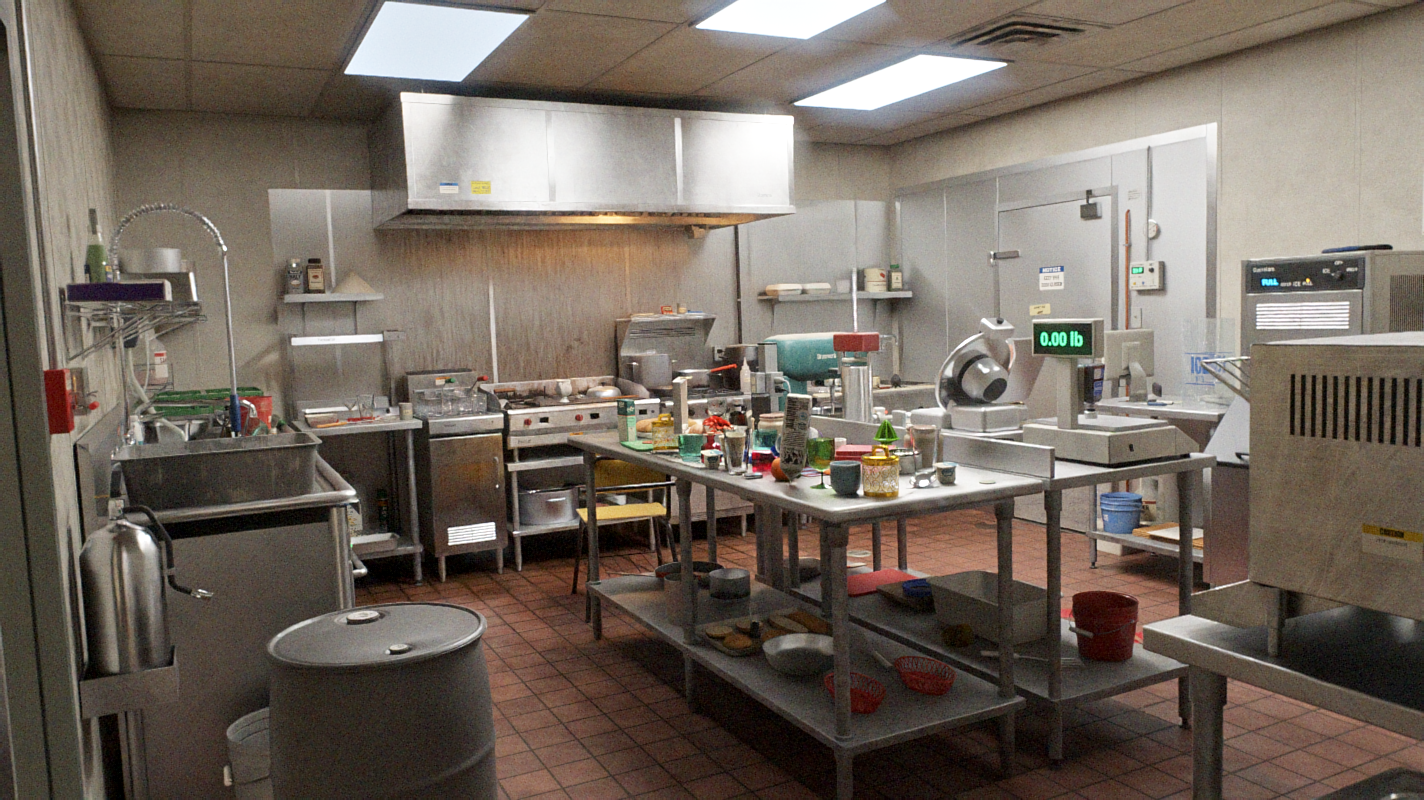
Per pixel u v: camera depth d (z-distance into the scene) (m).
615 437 4.341
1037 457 2.962
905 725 2.827
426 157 4.986
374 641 2.199
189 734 2.825
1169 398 5.321
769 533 4.419
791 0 3.879
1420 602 1.208
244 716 2.757
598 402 6.001
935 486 2.870
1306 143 4.757
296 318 5.797
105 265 2.965
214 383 5.628
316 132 5.785
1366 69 4.494
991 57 4.949
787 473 2.951
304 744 2.069
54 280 2.546
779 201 5.897
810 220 7.301
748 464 3.398
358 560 3.234
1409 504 1.211
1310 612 1.369
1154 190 5.520
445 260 6.155
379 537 5.530
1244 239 5.072
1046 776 3.030
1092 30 4.518
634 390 6.329
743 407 6.278
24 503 2.100
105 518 2.659
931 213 7.182
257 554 2.875
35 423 2.100
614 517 4.885
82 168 3.511
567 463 5.843
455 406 5.675
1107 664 3.325
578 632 4.597
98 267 2.950
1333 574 1.299
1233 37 4.753
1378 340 1.320
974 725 3.417
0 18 1.977
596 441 4.225
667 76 5.105
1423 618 1.206
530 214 6.159
